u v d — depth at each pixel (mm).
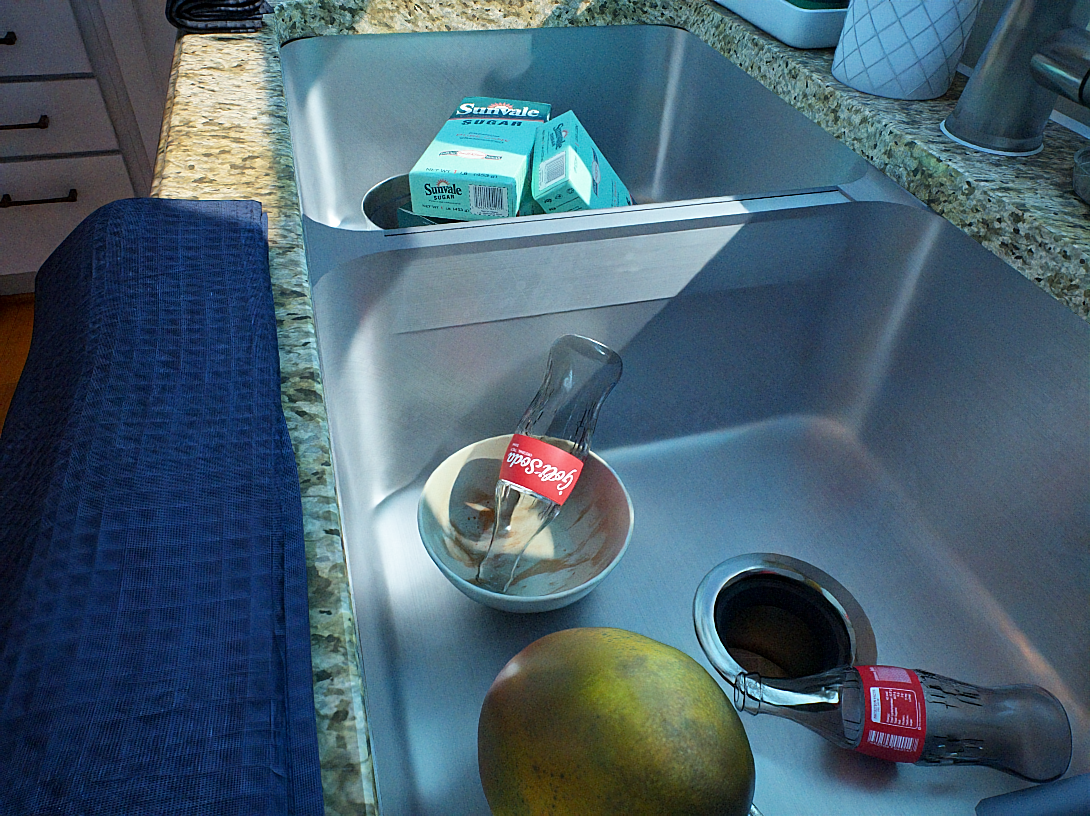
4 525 260
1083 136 559
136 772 177
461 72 800
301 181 686
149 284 331
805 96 643
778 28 683
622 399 591
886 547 560
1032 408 479
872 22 575
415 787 412
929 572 544
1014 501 501
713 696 334
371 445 531
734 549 552
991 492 518
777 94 680
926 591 533
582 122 874
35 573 220
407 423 543
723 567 538
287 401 303
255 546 237
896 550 558
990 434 512
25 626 206
